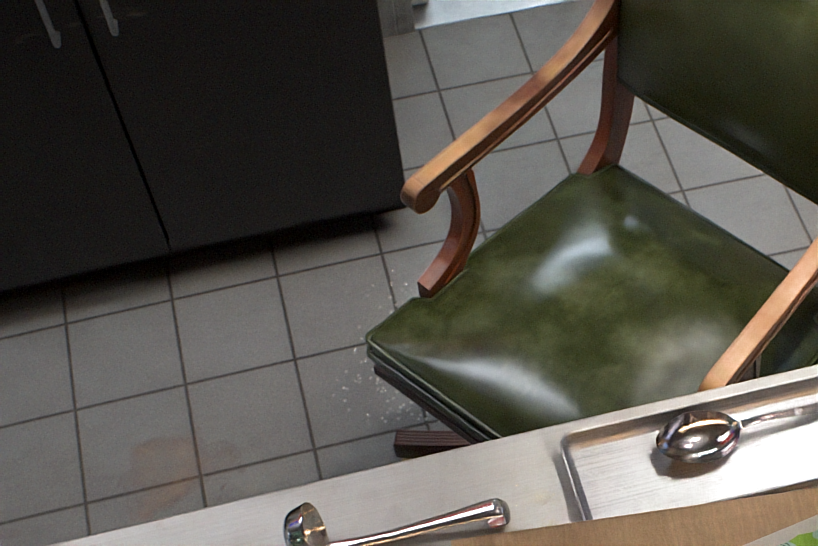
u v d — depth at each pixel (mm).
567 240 1903
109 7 1931
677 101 1816
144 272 2519
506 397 1790
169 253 2521
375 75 2193
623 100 1938
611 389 1777
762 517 765
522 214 1982
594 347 1804
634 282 1856
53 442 2335
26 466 2311
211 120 2174
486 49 2819
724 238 1945
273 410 2374
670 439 1259
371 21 2095
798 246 2574
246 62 2093
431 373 1828
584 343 1807
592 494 1241
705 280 1868
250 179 2312
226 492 2292
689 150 2689
